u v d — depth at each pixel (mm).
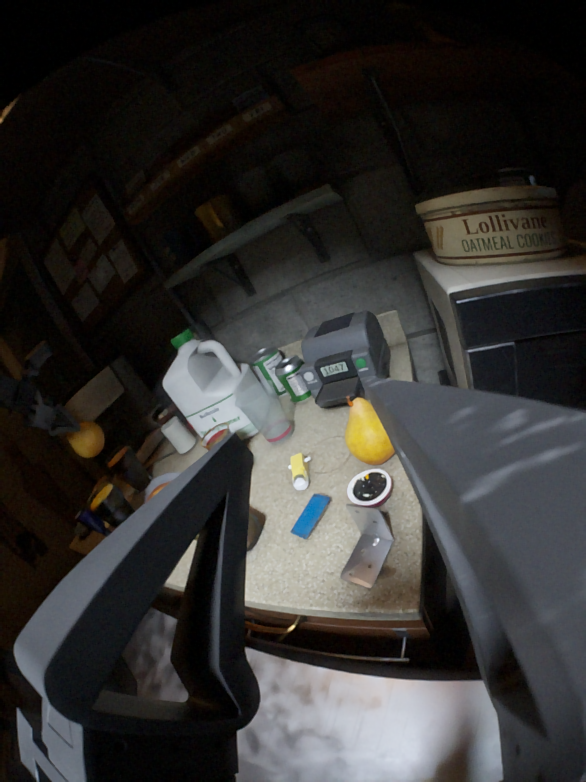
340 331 483
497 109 166
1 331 930
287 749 203
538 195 131
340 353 482
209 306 682
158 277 633
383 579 268
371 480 339
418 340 636
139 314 727
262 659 311
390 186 398
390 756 165
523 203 144
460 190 360
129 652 382
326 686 257
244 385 577
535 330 168
